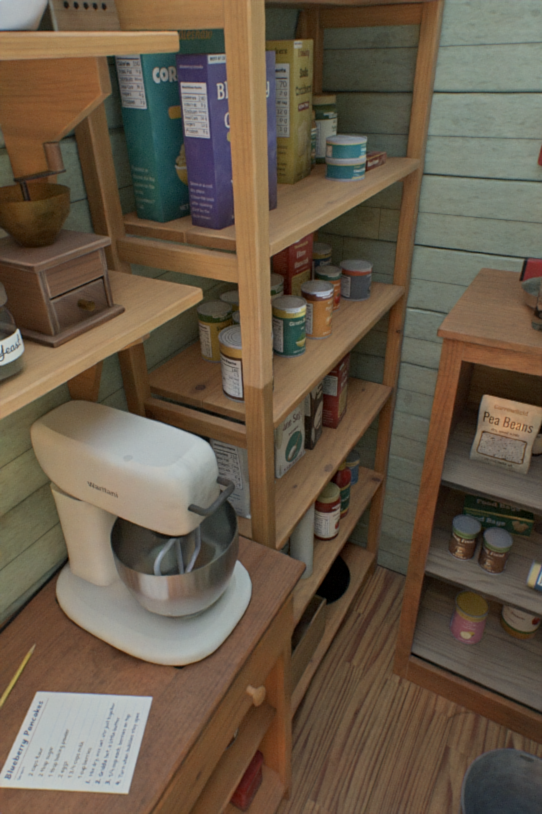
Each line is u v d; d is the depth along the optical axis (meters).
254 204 0.790
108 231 0.948
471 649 1.816
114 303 0.803
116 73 0.877
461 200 1.446
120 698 0.872
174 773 0.792
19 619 0.997
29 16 0.536
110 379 1.099
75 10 0.665
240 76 0.715
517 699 1.682
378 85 1.415
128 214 1.015
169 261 0.925
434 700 1.785
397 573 2.199
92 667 0.917
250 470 1.062
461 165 1.409
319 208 1.021
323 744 1.683
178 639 0.913
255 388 0.955
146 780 0.778
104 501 0.855
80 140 0.886
